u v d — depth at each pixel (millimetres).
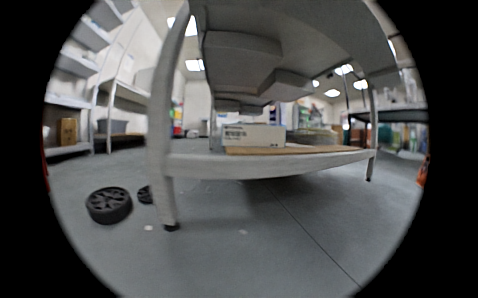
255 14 333
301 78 833
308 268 91
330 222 198
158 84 175
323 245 133
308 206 304
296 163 225
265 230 227
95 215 89
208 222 254
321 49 460
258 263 131
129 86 886
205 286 76
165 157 188
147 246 123
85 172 244
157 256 110
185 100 4479
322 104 5487
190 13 156
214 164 201
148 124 177
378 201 159
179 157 194
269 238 198
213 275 102
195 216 271
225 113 3874
